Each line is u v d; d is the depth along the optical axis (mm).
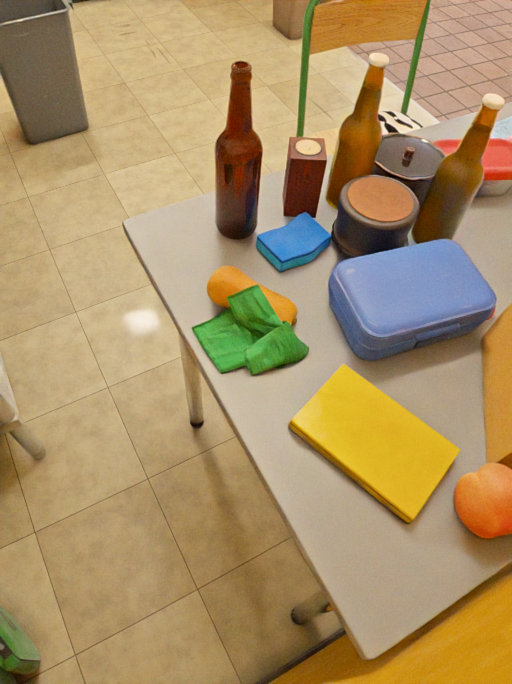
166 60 2469
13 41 1695
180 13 2768
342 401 627
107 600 1147
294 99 2327
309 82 2419
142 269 1704
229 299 671
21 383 1445
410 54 2644
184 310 718
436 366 688
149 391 1453
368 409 622
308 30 1195
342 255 793
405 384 670
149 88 2319
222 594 1169
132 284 1667
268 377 665
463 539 561
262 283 753
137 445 1362
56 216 1824
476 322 680
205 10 2804
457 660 350
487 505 516
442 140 868
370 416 617
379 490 567
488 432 626
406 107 1485
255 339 689
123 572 1184
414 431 609
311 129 2200
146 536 1233
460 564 546
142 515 1260
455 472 605
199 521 1260
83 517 1249
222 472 1333
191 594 1166
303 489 585
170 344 1545
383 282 669
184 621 1133
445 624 504
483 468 544
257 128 2183
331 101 2335
